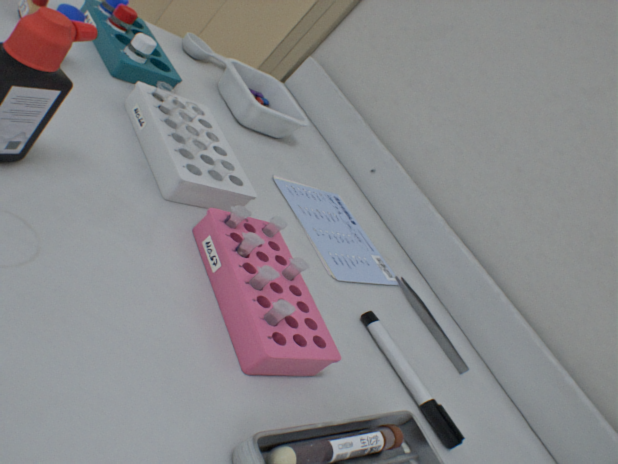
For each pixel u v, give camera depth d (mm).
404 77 745
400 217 683
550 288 573
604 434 499
